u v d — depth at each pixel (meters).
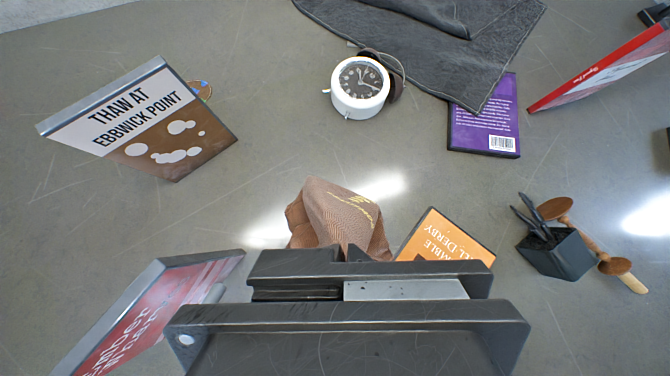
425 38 0.473
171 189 0.394
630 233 0.405
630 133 0.451
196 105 0.299
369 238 0.257
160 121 0.282
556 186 0.421
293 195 0.399
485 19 0.495
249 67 0.456
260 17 0.485
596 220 0.408
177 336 0.066
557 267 0.338
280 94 0.445
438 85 0.451
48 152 0.402
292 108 0.439
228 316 0.066
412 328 0.062
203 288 0.301
